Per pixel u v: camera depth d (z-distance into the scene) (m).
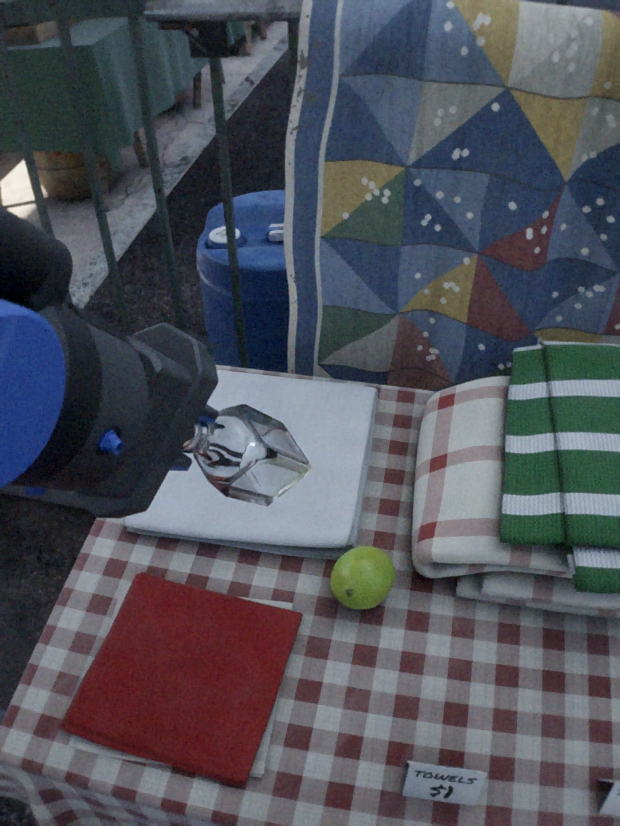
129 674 0.682
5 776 0.690
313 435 0.905
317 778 0.612
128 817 0.665
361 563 0.703
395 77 0.765
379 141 0.830
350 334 1.051
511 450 0.759
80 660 0.701
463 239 0.911
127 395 0.316
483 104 0.771
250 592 0.760
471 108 0.779
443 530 0.731
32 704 0.664
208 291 1.493
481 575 0.746
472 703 0.659
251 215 1.552
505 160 0.807
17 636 1.515
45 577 1.631
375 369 1.089
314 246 0.949
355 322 1.033
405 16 0.716
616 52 0.684
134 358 0.332
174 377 0.370
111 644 0.706
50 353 0.227
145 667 0.688
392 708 0.660
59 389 0.238
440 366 1.071
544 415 0.779
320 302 1.016
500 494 0.739
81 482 0.323
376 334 1.037
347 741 0.637
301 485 0.845
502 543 0.695
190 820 0.608
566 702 0.653
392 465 0.886
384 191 0.869
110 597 0.756
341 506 0.811
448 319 1.010
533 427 0.774
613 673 0.672
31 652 1.487
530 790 0.593
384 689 0.675
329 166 0.861
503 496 0.714
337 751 0.630
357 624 0.728
